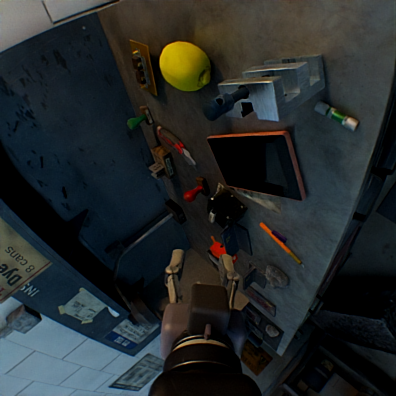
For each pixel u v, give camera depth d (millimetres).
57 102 578
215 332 128
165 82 504
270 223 524
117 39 542
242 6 259
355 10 174
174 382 92
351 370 2227
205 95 429
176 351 118
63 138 632
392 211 461
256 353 2723
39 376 986
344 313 1506
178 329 135
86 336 1064
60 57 528
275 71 226
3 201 442
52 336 944
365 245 1463
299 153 342
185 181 771
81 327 1013
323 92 256
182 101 500
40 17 466
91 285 715
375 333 1324
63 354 1041
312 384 2362
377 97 210
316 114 281
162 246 1147
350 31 191
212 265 1183
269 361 2623
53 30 486
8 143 536
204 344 118
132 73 596
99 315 1062
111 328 1169
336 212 351
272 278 620
